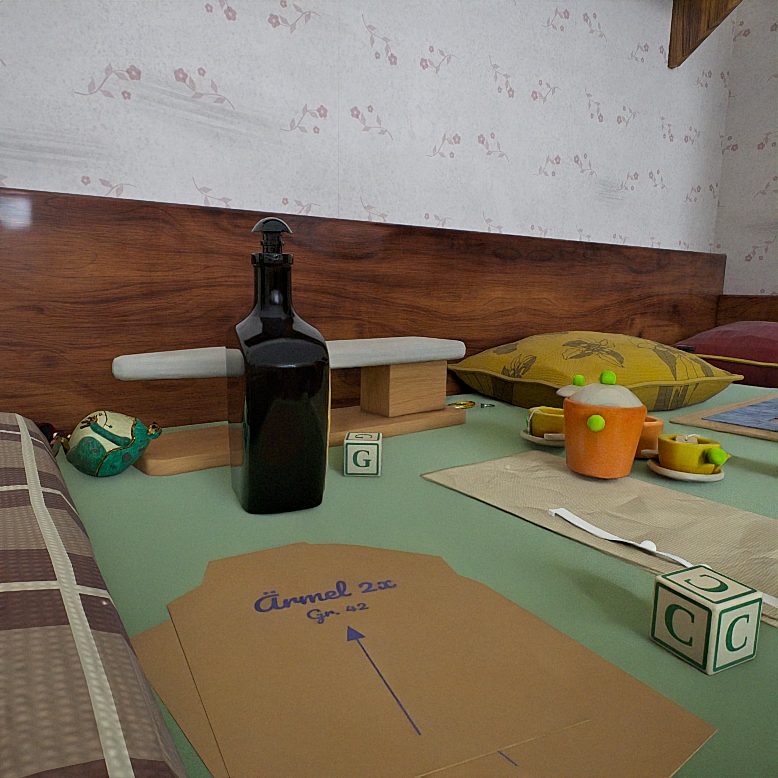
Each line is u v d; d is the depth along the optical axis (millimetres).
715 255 1514
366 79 943
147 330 763
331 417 758
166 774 123
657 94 1367
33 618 162
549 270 1173
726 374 969
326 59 901
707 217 1558
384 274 955
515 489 540
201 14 792
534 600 351
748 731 249
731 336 1235
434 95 1021
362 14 924
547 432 674
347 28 913
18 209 667
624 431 544
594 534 440
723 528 459
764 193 1485
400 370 762
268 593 350
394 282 968
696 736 244
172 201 805
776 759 234
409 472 591
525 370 912
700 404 983
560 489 543
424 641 305
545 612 338
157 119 780
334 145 928
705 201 1542
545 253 1159
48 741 120
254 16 832
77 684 139
